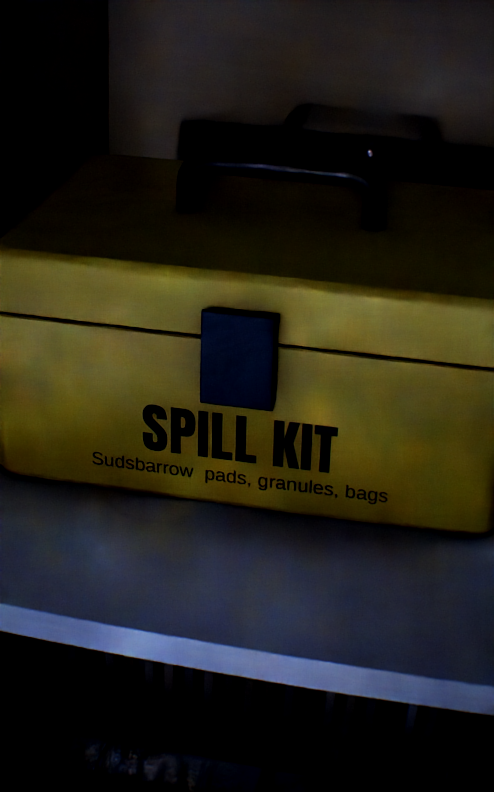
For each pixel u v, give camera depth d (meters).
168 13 1.225
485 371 0.791
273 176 0.882
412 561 0.813
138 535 0.838
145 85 1.254
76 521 0.851
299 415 0.830
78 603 0.775
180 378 0.839
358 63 1.195
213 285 0.816
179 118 1.256
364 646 0.740
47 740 1.155
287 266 0.825
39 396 0.868
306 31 1.198
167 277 0.821
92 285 0.833
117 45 1.248
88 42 1.203
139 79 1.253
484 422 0.803
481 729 1.217
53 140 1.155
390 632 0.751
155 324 0.830
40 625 0.771
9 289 0.847
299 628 0.756
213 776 1.087
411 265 0.828
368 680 0.726
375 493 0.836
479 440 0.808
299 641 0.745
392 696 0.725
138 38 1.241
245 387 0.819
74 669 1.165
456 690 0.714
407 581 0.795
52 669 1.158
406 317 0.793
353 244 0.857
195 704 1.255
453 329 0.789
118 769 1.100
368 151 1.219
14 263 0.841
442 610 0.769
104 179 0.959
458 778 1.104
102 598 0.780
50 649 1.152
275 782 1.079
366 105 1.206
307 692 1.115
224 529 0.845
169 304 0.825
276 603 0.777
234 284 0.813
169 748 1.165
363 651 0.737
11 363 0.864
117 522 0.851
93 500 0.873
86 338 0.844
